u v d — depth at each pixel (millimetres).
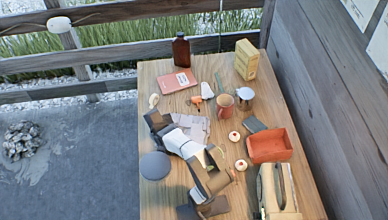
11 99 2327
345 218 1099
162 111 1472
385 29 759
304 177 1242
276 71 1711
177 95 1528
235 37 2117
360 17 861
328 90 1138
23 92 2286
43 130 2350
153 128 1061
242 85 1553
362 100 925
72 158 2194
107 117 2405
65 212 1953
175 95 1528
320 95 1209
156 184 1249
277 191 1057
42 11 1781
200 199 1010
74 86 2305
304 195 1196
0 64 2045
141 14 1885
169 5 1859
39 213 1951
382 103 810
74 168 2145
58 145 2261
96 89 2360
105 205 1976
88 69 2285
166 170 1176
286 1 1438
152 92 1545
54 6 1795
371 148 903
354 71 951
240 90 1416
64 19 1774
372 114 881
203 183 817
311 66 1260
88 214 1942
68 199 2006
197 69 1630
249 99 1386
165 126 1070
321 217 1140
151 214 1174
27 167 2156
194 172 815
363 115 928
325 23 1098
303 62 1335
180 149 900
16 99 2336
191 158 828
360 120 948
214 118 1437
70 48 2057
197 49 2164
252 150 1323
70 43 2025
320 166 1277
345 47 986
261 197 1102
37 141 2237
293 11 1372
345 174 1074
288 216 977
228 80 1576
